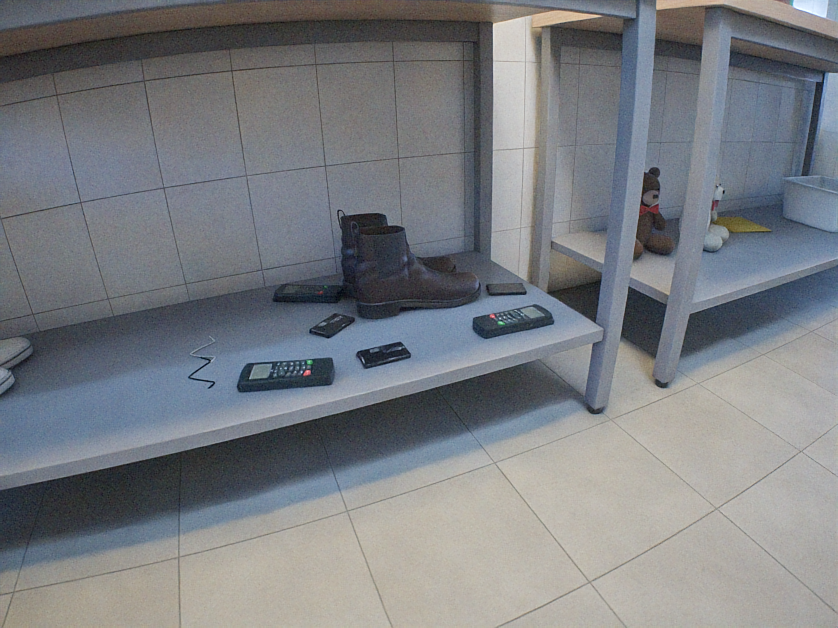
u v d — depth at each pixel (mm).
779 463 837
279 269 1254
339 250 1298
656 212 1280
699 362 1195
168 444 677
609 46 1280
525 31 1240
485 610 637
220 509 823
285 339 949
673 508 775
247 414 729
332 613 640
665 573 660
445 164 1314
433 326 976
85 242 1037
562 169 1467
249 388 780
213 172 1095
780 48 841
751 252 1331
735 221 1625
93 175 989
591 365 1000
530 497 830
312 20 981
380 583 686
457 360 854
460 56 1205
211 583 681
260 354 898
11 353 855
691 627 572
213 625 615
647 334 1346
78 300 1079
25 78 818
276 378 783
